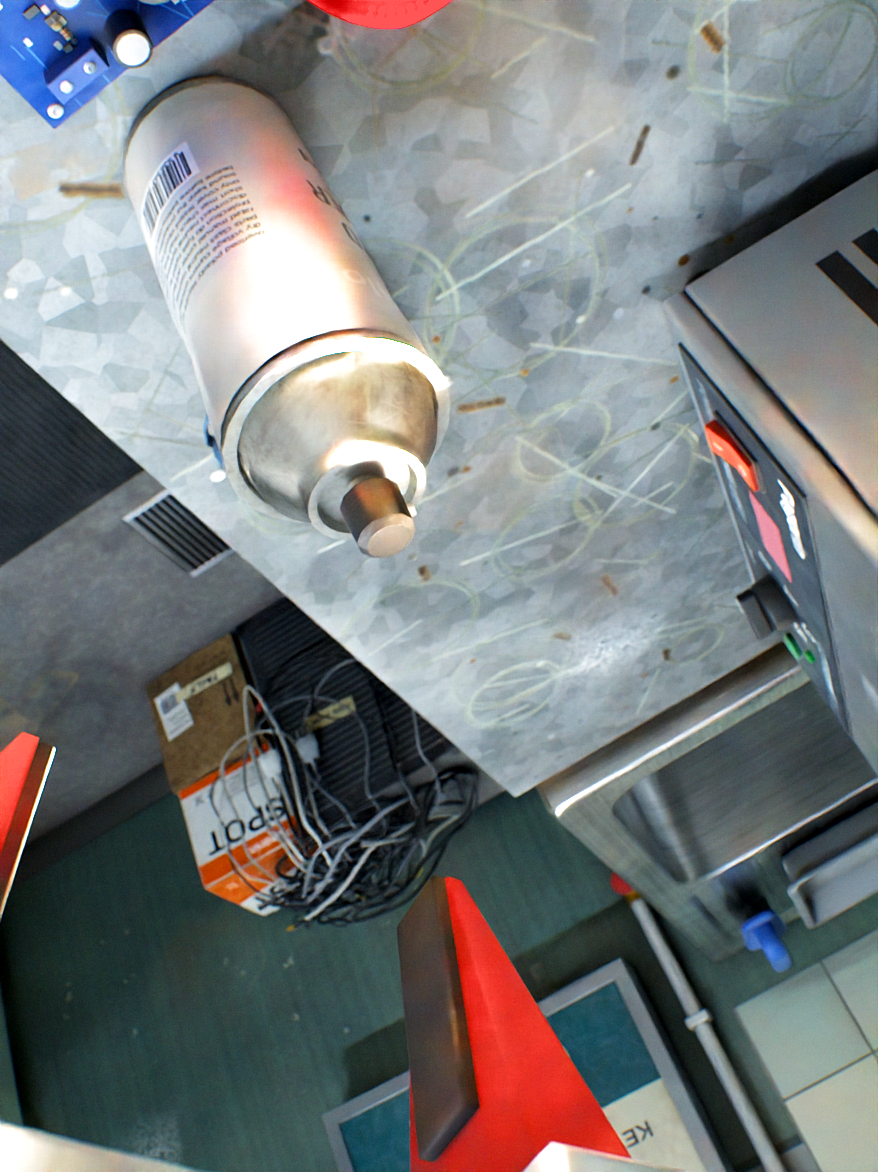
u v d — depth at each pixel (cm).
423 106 40.7
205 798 181.6
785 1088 148.0
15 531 158.9
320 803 170.9
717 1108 150.6
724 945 152.1
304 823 167.8
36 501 156.2
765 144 48.2
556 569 67.7
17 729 194.2
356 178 42.0
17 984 208.6
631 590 73.0
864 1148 140.4
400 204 43.7
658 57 42.8
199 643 195.5
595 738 88.2
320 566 59.0
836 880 147.8
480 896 180.0
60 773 209.3
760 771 126.3
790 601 61.9
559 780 92.2
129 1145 183.3
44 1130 191.1
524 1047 10.4
